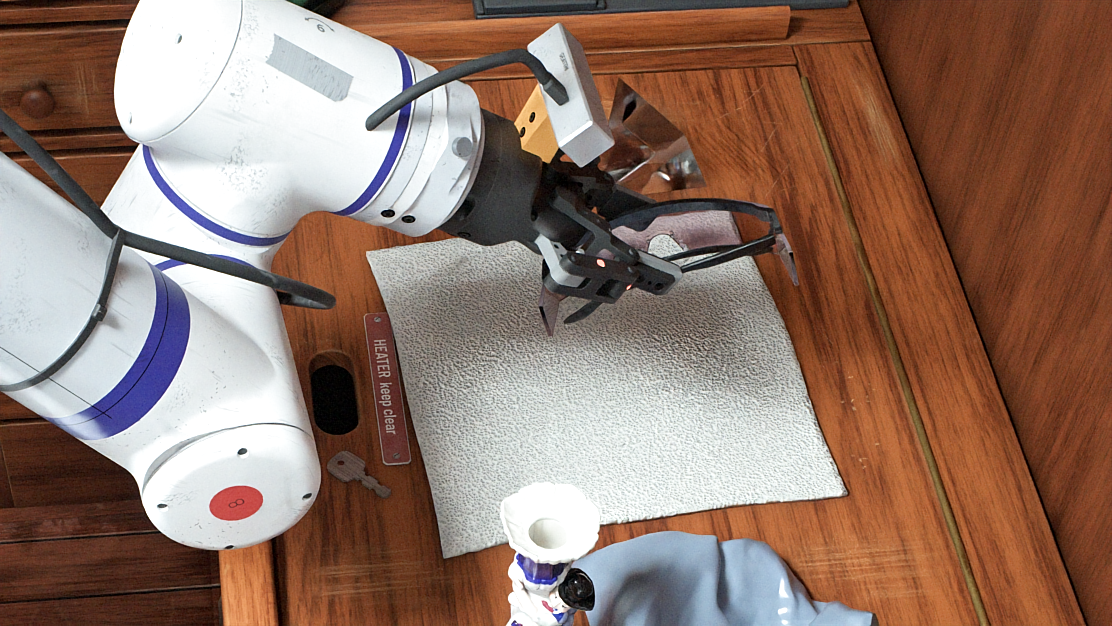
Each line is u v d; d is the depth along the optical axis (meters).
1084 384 1.333
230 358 1.053
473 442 1.412
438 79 1.090
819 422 1.441
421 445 1.407
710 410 1.439
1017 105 1.408
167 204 1.124
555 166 1.216
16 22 1.572
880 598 1.353
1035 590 1.362
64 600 1.997
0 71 1.609
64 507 2.065
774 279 1.523
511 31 1.644
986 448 1.433
